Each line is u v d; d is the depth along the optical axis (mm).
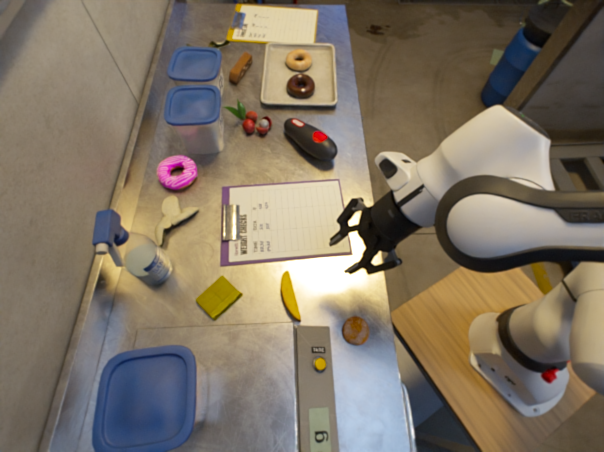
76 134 640
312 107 1023
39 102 548
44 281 553
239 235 802
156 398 471
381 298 745
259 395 591
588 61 1658
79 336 614
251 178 891
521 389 685
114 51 778
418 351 758
